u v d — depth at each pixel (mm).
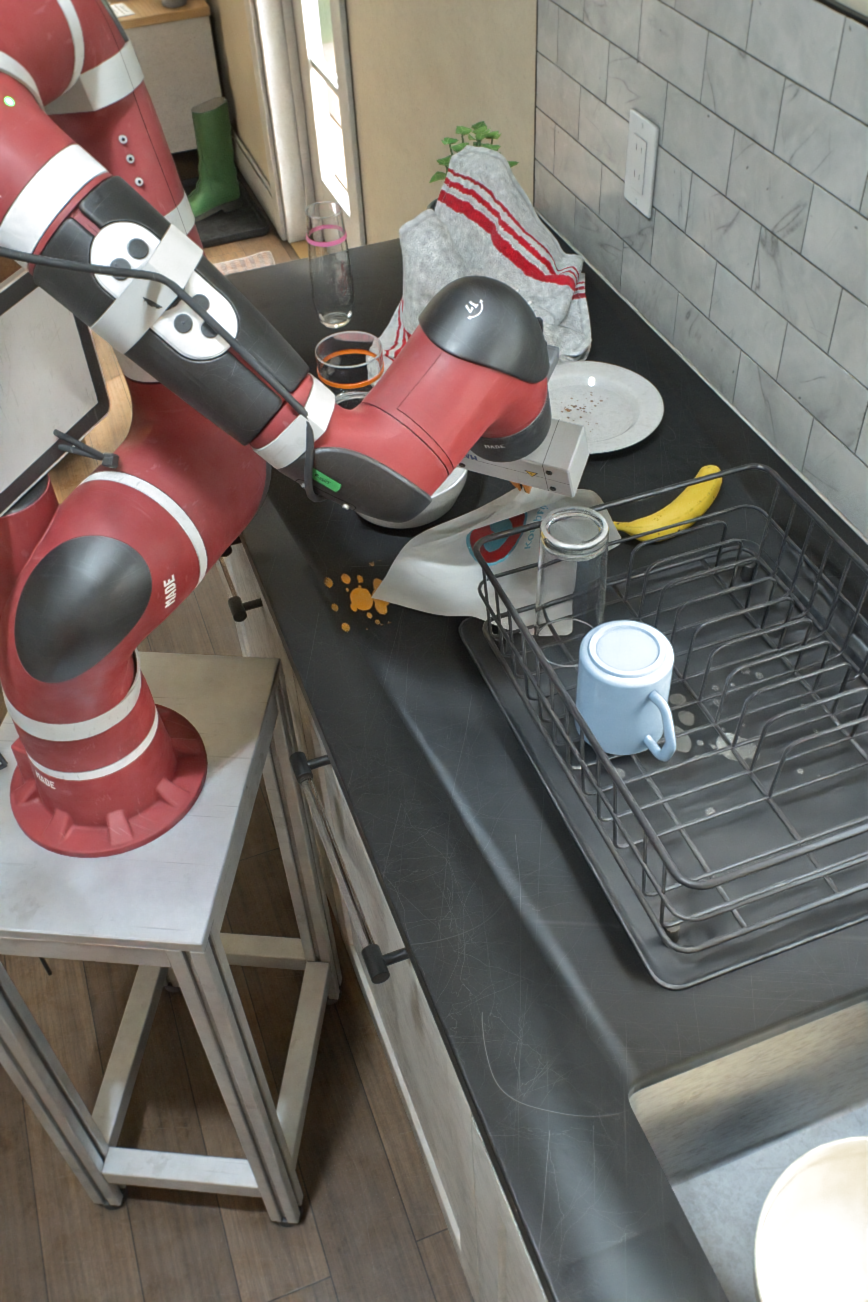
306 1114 1795
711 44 1293
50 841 1210
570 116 1663
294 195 3710
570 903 974
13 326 924
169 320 790
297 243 3802
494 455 988
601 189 1635
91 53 865
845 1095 1078
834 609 1120
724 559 1260
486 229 1589
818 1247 1002
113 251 775
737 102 1278
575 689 1137
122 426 3117
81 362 1012
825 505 1323
